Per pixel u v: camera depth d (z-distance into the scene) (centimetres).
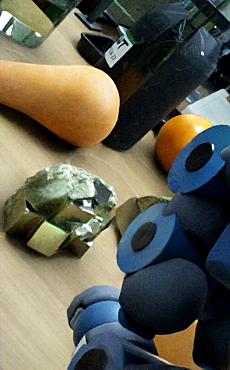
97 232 24.5
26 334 18.7
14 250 21.9
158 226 9.9
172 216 9.7
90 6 144.1
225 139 9.7
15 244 22.3
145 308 8.9
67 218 22.1
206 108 131.8
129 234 10.7
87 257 26.3
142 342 11.2
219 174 9.2
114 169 37.5
